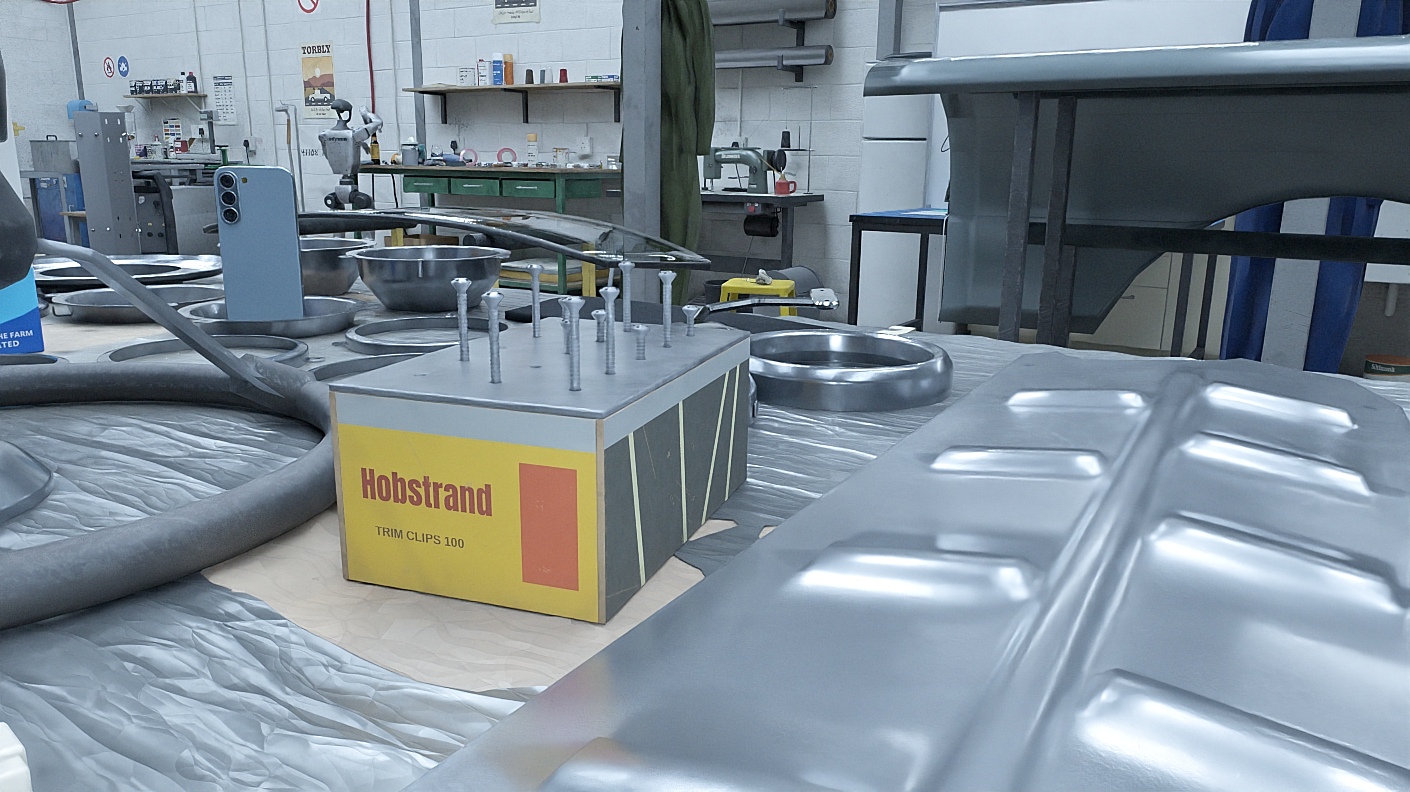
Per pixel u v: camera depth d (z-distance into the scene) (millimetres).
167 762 276
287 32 8101
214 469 532
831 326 1024
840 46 5655
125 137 4721
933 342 939
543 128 6896
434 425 365
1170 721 267
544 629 358
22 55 9486
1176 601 352
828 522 451
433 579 381
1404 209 3938
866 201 5066
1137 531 411
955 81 1674
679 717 287
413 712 302
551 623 363
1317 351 2687
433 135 7461
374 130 6639
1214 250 1917
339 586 391
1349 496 492
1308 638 337
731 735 274
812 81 5784
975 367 827
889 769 251
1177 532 403
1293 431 600
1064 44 4343
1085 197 2084
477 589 375
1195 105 1879
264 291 951
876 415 664
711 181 5920
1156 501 453
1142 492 448
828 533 437
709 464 461
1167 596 355
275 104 8351
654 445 391
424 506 375
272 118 8382
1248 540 398
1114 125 1984
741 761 261
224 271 941
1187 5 4065
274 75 8290
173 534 381
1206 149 1930
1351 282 2640
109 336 911
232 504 406
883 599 359
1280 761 255
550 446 351
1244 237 1885
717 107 6147
